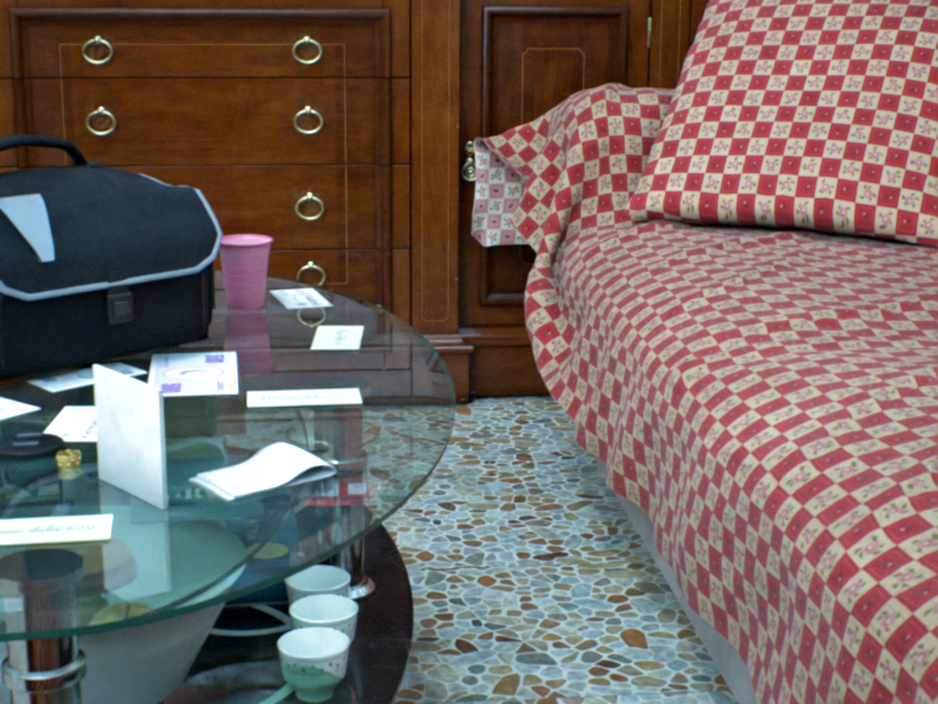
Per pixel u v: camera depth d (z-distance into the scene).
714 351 1.808
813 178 2.353
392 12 2.849
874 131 2.346
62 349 1.545
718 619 1.563
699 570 1.585
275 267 2.944
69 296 1.539
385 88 2.868
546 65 2.951
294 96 2.872
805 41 2.487
